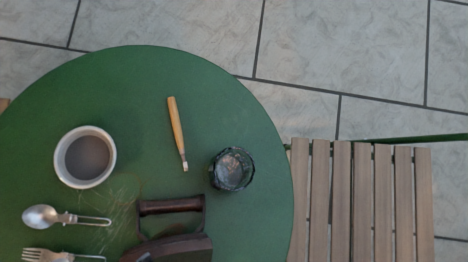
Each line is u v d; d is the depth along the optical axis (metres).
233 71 1.847
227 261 1.012
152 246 0.926
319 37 1.938
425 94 1.938
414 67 1.962
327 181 1.329
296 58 1.900
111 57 1.095
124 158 1.039
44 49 1.769
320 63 1.909
